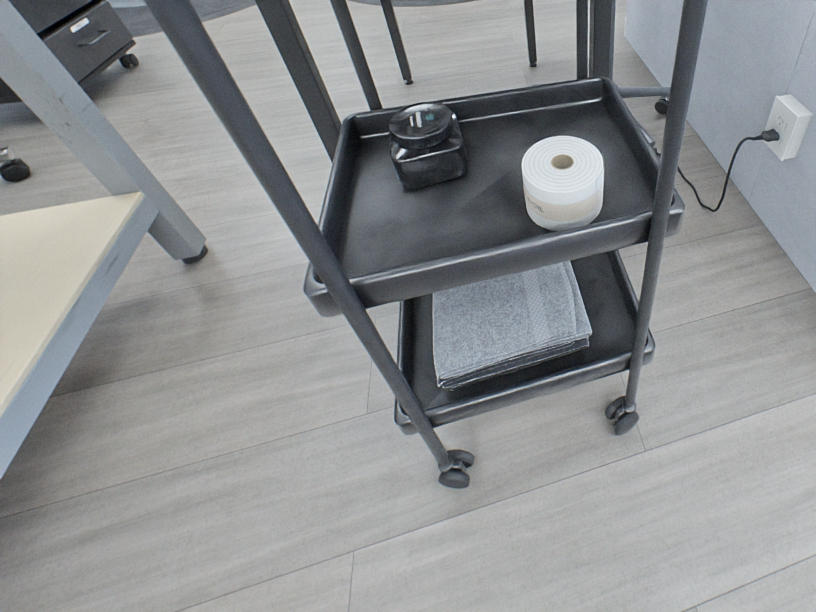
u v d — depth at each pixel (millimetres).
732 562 636
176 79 1633
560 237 447
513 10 2099
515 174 569
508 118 661
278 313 928
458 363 622
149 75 1655
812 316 922
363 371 838
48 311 685
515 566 633
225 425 770
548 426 768
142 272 1004
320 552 645
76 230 806
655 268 493
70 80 769
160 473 717
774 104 933
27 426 612
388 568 632
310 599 608
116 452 739
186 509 682
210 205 1159
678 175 1243
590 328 680
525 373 680
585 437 755
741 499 691
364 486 704
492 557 640
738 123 1146
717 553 644
